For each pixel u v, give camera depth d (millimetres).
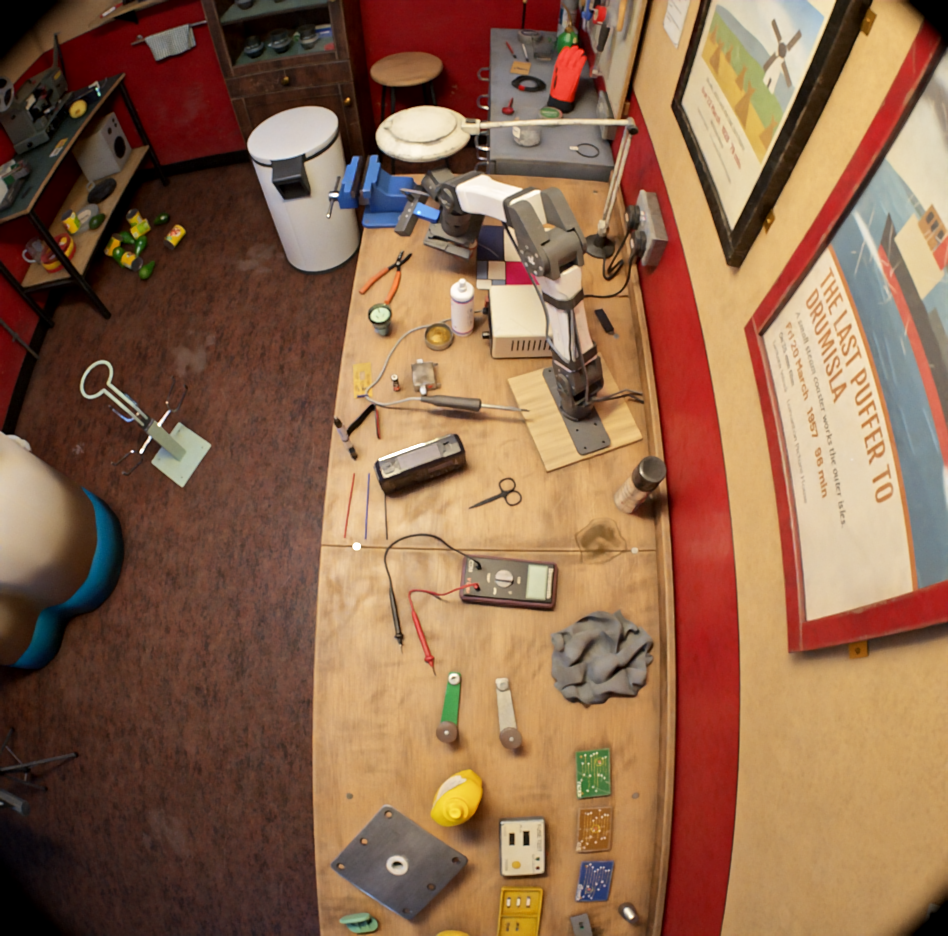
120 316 2297
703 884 671
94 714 1690
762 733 613
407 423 1160
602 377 1081
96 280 2384
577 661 997
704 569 876
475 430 1158
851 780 405
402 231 1113
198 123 2324
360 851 815
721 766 714
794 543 563
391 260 1305
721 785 700
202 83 2077
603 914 826
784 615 605
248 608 1874
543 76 1562
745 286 717
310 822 1621
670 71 886
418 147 963
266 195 1949
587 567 1068
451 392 1185
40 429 2092
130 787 1603
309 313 2287
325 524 1086
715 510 844
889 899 278
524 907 833
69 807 1530
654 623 1032
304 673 1806
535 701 982
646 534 1091
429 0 1799
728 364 794
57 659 1751
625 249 1290
